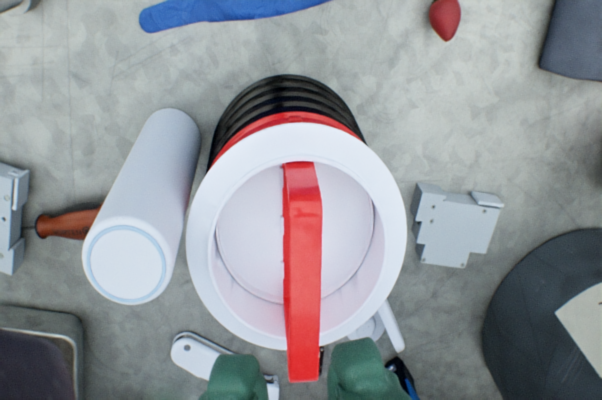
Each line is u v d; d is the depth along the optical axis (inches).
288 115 12.33
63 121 15.26
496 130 16.59
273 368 19.90
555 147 17.03
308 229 9.88
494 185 17.42
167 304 18.25
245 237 13.39
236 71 15.09
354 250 13.85
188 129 14.66
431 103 16.02
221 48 14.79
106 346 18.78
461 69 15.66
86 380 19.35
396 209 12.10
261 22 14.59
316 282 10.36
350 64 15.30
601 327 14.89
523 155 17.04
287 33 14.77
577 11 14.34
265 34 14.73
